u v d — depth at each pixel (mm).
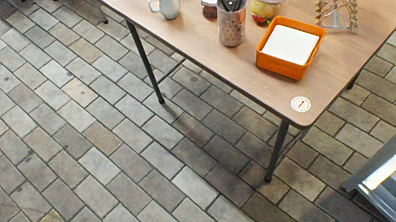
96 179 1578
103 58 1926
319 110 806
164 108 1722
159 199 1498
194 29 972
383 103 1609
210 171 1537
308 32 864
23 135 1732
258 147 1566
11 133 1747
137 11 1030
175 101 1737
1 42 2070
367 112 1596
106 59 1920
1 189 1603
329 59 873
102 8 2120
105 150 1643
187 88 1770
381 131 1544
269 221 1406
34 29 2094
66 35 2042
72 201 1536
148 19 1010
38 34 2069
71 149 1664
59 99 1818
